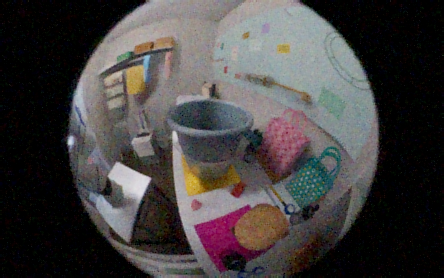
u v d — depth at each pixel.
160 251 0.340
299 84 0.343
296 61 0.301
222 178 0.411
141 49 0.596
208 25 0.860
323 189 0.189
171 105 1.561
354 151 0.117
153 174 1.203
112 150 1.042
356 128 0.105
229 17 0.602
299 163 0.434
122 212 0.182
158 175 1.214
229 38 0.762
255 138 0.595
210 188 0.365
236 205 0.314
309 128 0.363
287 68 0.371
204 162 0.283
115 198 0.192
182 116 0.367
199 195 0.333
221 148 0.264
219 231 0.224
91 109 0.380
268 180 0.415
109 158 0.900
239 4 0.312
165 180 1.181
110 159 0.927
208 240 0.191
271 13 0.194
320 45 0.121
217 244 0.181
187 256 0.379
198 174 0.359
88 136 0.091
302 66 0.284
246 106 0.838
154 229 0.570
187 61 1.212
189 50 1.097
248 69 0.668
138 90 0.983
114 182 0.238
